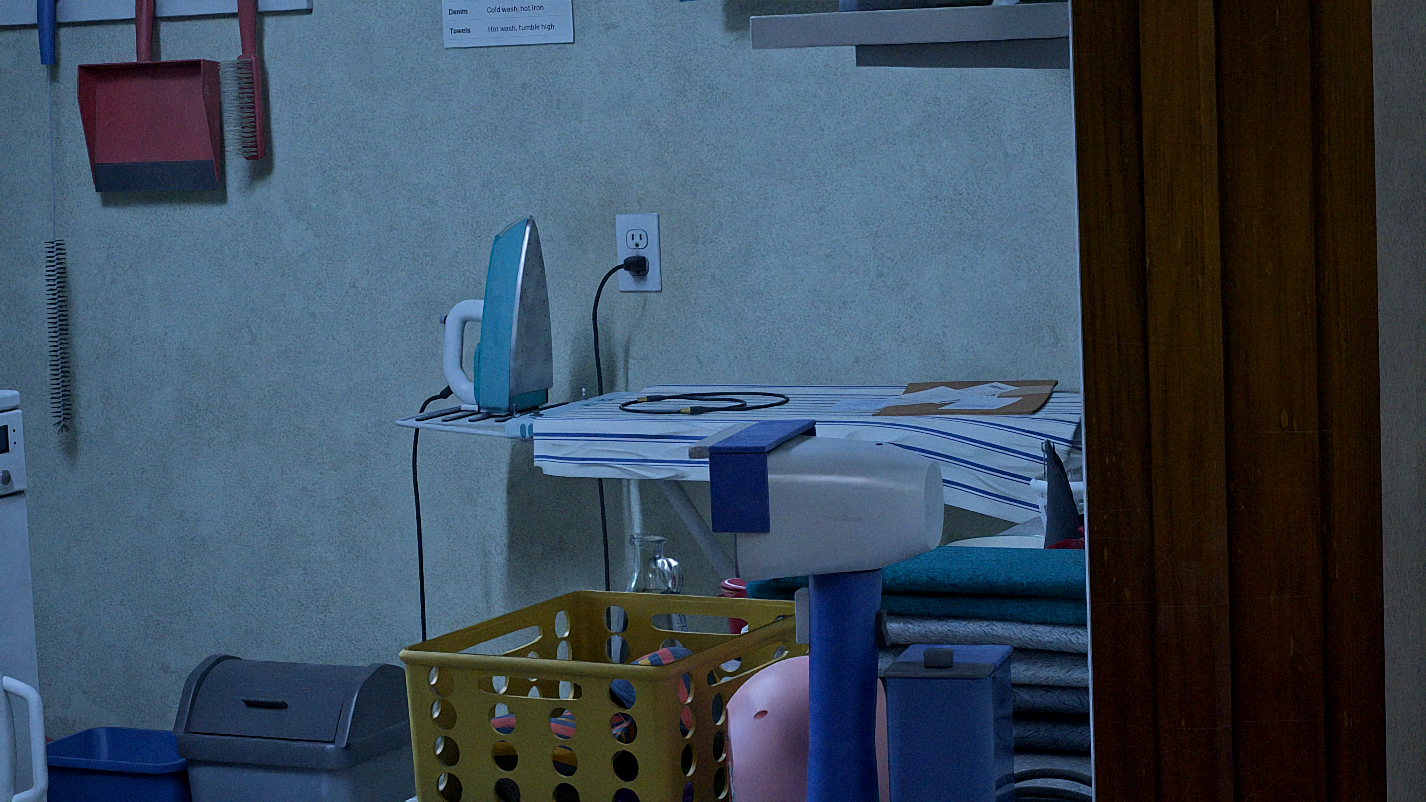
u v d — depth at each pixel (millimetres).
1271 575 1523
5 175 5165
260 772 4756
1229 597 1529
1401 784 1666
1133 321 1538
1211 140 1502
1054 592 2177
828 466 1750
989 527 4496
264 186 4951
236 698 4806
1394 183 1637
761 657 2158
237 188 4973
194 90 4957
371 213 4873
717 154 4608
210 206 4999
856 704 1785
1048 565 2241
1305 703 1524
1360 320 1522
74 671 5228
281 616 5036
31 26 5106
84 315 5130
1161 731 1546
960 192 4453
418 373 4871
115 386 5121
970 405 4244
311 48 4883
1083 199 1541
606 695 1961
